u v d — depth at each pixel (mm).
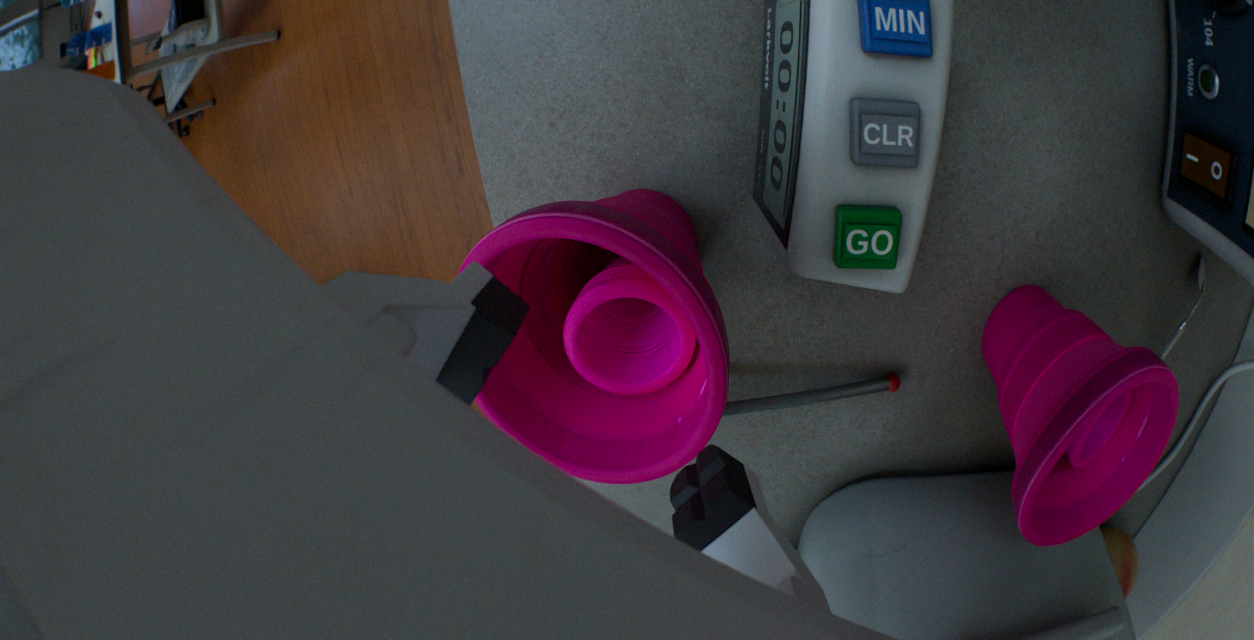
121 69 509
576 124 174
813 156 99
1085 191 107
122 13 447
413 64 1082
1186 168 52
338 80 1169
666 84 156
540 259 142
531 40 160
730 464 93
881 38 75
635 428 146
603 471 135
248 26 1132
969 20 102
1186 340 93
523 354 152
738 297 192
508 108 179
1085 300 127
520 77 170
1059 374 94
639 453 136
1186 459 110
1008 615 112
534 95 173
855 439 210
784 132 114
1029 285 138
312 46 1123
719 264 187
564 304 170
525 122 180
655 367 143
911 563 157
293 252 1677
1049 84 97
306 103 1250
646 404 151
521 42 162
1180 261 84
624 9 145
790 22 99
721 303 196
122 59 501
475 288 73
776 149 123
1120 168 92
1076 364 87
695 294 96
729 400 221
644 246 94
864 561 171
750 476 95
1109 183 98
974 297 153
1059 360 97
